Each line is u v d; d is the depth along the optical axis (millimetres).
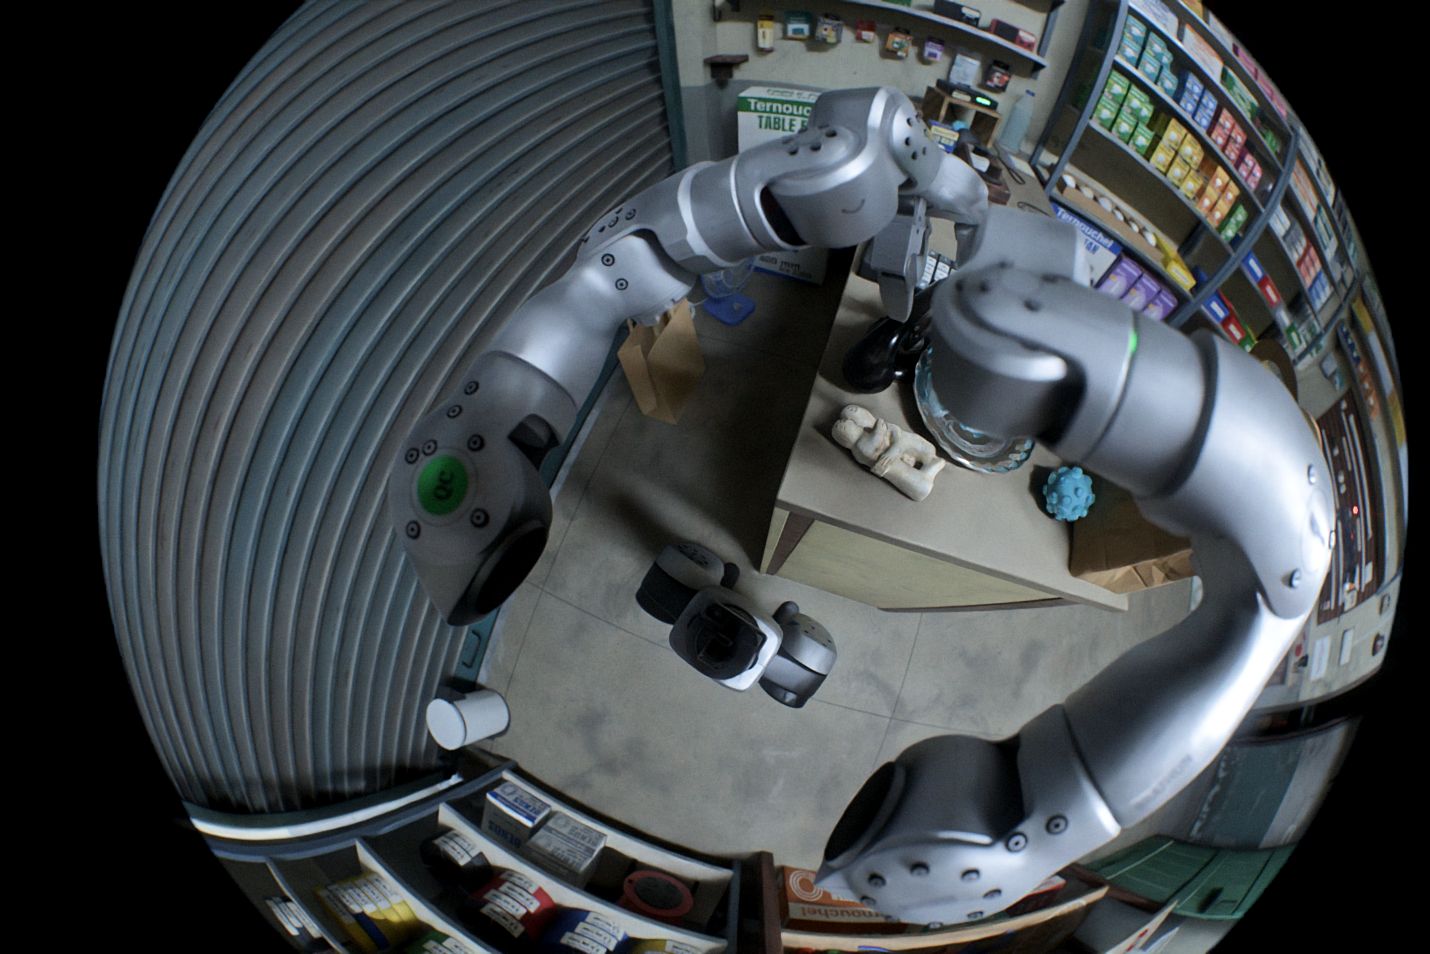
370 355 485
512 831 677
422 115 297
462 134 418
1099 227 757
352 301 395
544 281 912
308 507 403
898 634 1140
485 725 875
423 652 793
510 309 844
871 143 113
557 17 351
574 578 1199
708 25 670
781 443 1373
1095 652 1065
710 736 1029
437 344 648
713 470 1337
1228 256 384
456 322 678
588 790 940
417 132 316
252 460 247
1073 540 340
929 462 337
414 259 497
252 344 194
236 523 211
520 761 957
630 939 430
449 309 650
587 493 1306
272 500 307
